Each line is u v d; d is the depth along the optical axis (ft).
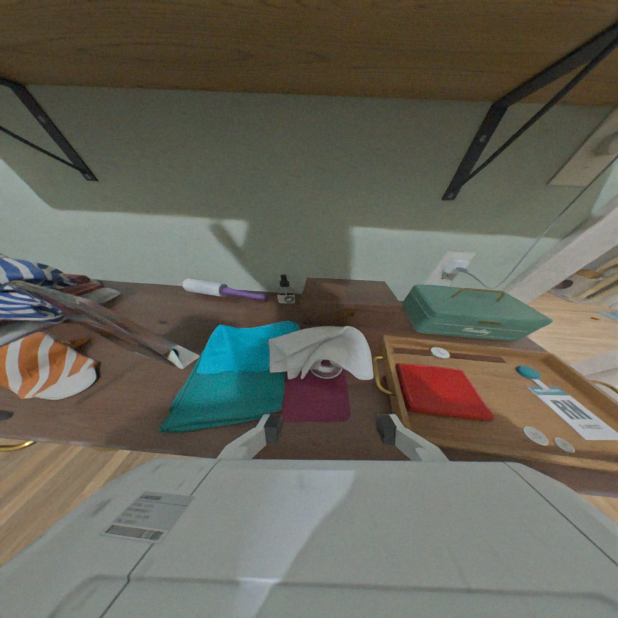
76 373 0.841
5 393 0.761
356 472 0.246
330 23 0.462
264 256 1.482
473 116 0.802
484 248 1.286
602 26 0.433
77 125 0.925
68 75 0.736
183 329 1.173
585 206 1.039
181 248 1.480
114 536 0.181
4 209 1.324
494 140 0.856
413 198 1.072
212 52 0.577
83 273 1.809
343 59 0.576
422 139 0.872
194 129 0.904
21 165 1.088
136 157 1.014
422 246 1.309
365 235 1.275
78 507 0.204
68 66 0.681
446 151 0.899
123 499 0.216
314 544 0.172
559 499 0.207
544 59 0.535
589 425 0.739
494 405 0.801
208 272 1.670
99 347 1.006
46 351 0.855
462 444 0.604
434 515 0.194
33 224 1.405
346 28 0.473
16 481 2.212
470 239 1.242
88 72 0.710
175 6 0.441
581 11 0.403
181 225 1.319
